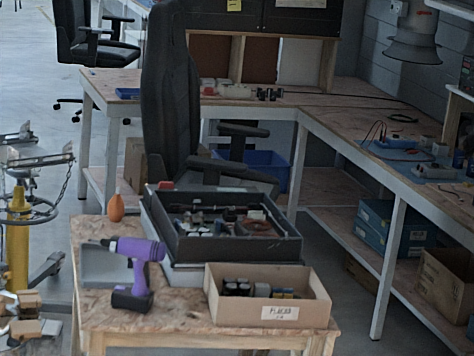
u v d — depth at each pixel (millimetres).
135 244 2527
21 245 4101
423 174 3948
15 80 8433
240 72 5148
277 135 6146
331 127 4606
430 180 3937
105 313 2576
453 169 3968
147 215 3042
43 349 2848
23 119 7264
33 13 11877
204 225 2925
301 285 2759
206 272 2699
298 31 5119
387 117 4879
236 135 4669
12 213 3943
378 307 4208
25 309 2969
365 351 4182
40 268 4535
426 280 4181
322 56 5349
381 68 5505
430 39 4436
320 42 5336
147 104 4159
